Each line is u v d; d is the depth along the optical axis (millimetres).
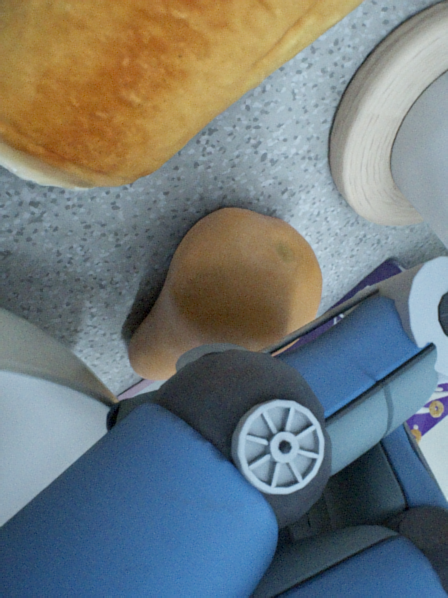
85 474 94
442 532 100
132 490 88
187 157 224
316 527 164
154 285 281
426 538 99
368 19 200
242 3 115
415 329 118
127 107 127
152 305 293
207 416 98
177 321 238
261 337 223
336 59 212
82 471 95
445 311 121
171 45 118
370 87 215
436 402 320
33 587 75
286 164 252
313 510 169
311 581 89
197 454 93
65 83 117
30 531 85
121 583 76
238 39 123
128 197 228
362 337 119
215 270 219
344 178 253
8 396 245
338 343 118
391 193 275
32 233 219
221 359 109
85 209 222
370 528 102
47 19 108
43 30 109
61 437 259
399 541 97
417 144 228
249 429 95
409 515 106
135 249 254
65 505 88
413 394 115
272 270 220
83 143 131
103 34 111
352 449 109
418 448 145
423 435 320
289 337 122
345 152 239
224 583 83
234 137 226
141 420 100
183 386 104
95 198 220
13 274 232
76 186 153
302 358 114
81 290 260
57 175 144
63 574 77
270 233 232
